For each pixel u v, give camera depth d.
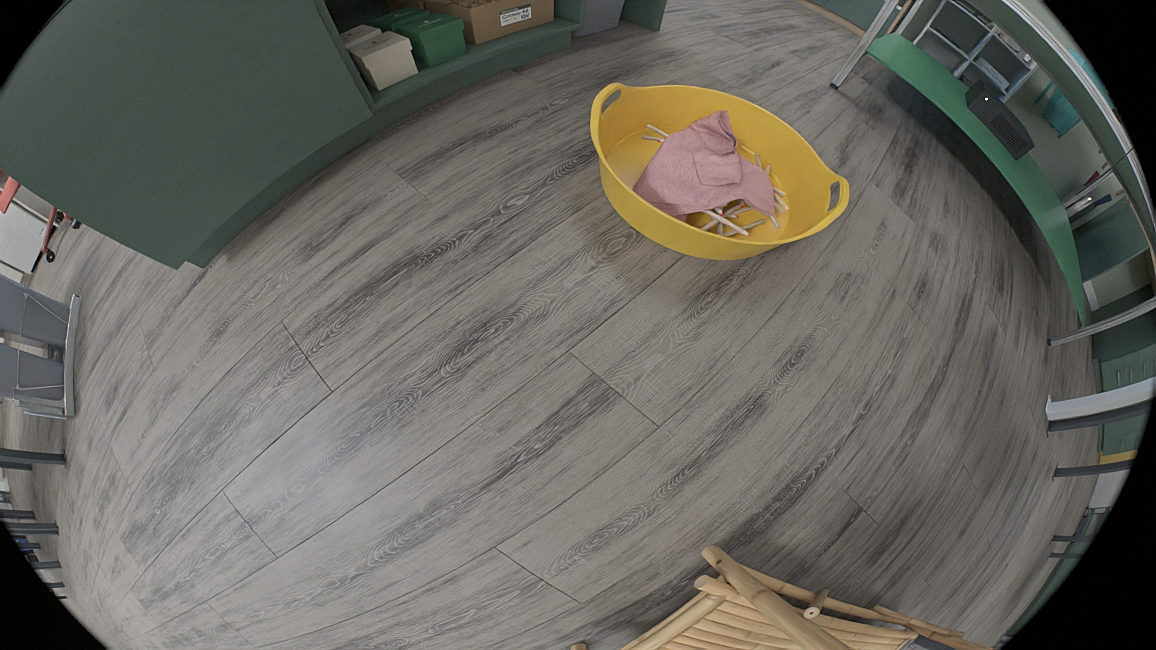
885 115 0.800
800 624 0.170
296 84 0.408
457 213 0.624
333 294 0.575
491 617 0.395
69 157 0.146
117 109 0.178
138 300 0.572
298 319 0.560
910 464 0.459
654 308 0.568
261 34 0.278
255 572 0.385
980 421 0.469
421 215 0.623
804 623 0.169
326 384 0.526
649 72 0.775
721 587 0.319
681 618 0.307
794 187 0.611
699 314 0.565
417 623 0.381
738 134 0.660
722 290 0.578
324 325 0.557
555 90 0.739
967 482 0.417
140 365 0.517
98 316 0.554
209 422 0.490
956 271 0.602
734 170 0.593
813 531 0.434
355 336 0.552
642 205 0.504
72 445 0.395
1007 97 0.545
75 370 0.490
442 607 0.399
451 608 0.399
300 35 0.328
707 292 0.577
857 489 0.455
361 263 0.594
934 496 0.423
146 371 0.514
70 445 0.393
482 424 0.511
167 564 0.335
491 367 0.539
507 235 0.609
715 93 0.588
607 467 0.490
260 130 0.431
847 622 0.257
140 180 0.300
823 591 0.301
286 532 0.430
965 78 0.815
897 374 0.524
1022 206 0.746
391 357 0.542
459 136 0.688
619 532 0.455
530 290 0.577
